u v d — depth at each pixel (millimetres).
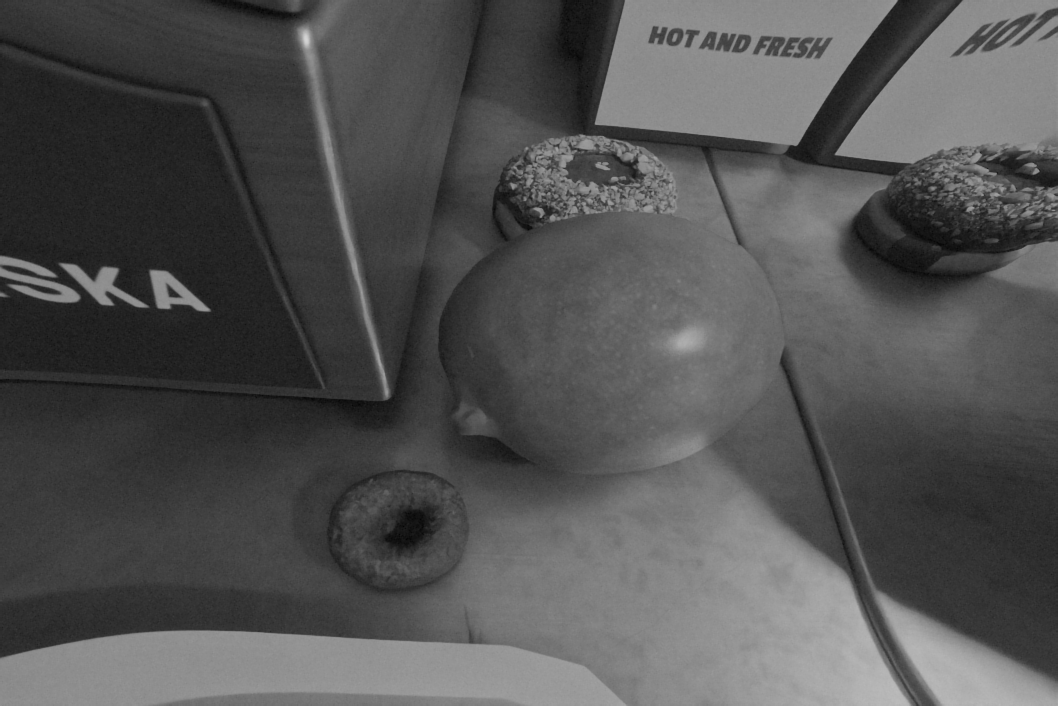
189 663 76
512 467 125
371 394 111
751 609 109
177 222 67
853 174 233
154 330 89
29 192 64
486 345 90
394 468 122
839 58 193
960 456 139
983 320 177
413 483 105
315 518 113
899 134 214
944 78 198
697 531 119
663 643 104
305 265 77
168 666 76
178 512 110
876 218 192
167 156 58
